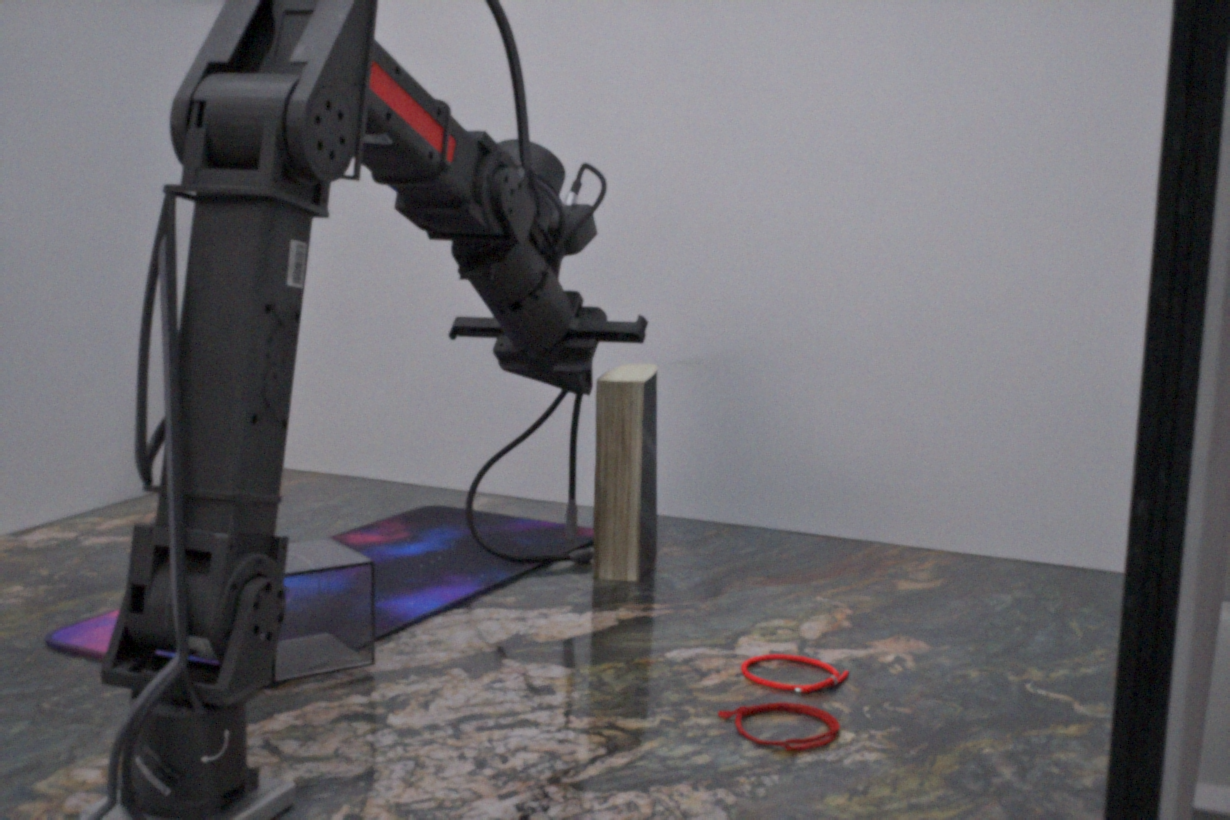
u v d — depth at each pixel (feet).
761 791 2.911
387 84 3.012
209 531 2.643
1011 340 4.570
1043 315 4.522
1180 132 1.750
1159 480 1.830
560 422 5.214
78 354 4.851
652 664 3.619
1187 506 1.810
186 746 2.604
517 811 2.794
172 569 2.612
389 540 4.647
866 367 4.759
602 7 4.932
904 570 4.509
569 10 4.979
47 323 4.715
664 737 3.168
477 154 3.429
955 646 3.813
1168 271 1.777
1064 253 4.472
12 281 4.569
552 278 3.818
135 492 5.157
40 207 4.645
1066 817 2.831
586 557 4.493
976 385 4.631
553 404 4.427
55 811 2.743
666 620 3.964
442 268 5.309
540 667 3.577
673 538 4.813
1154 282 1.785
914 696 3.449
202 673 2.705
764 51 4.740
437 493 5.355
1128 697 1.867
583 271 5.096
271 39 2.892
